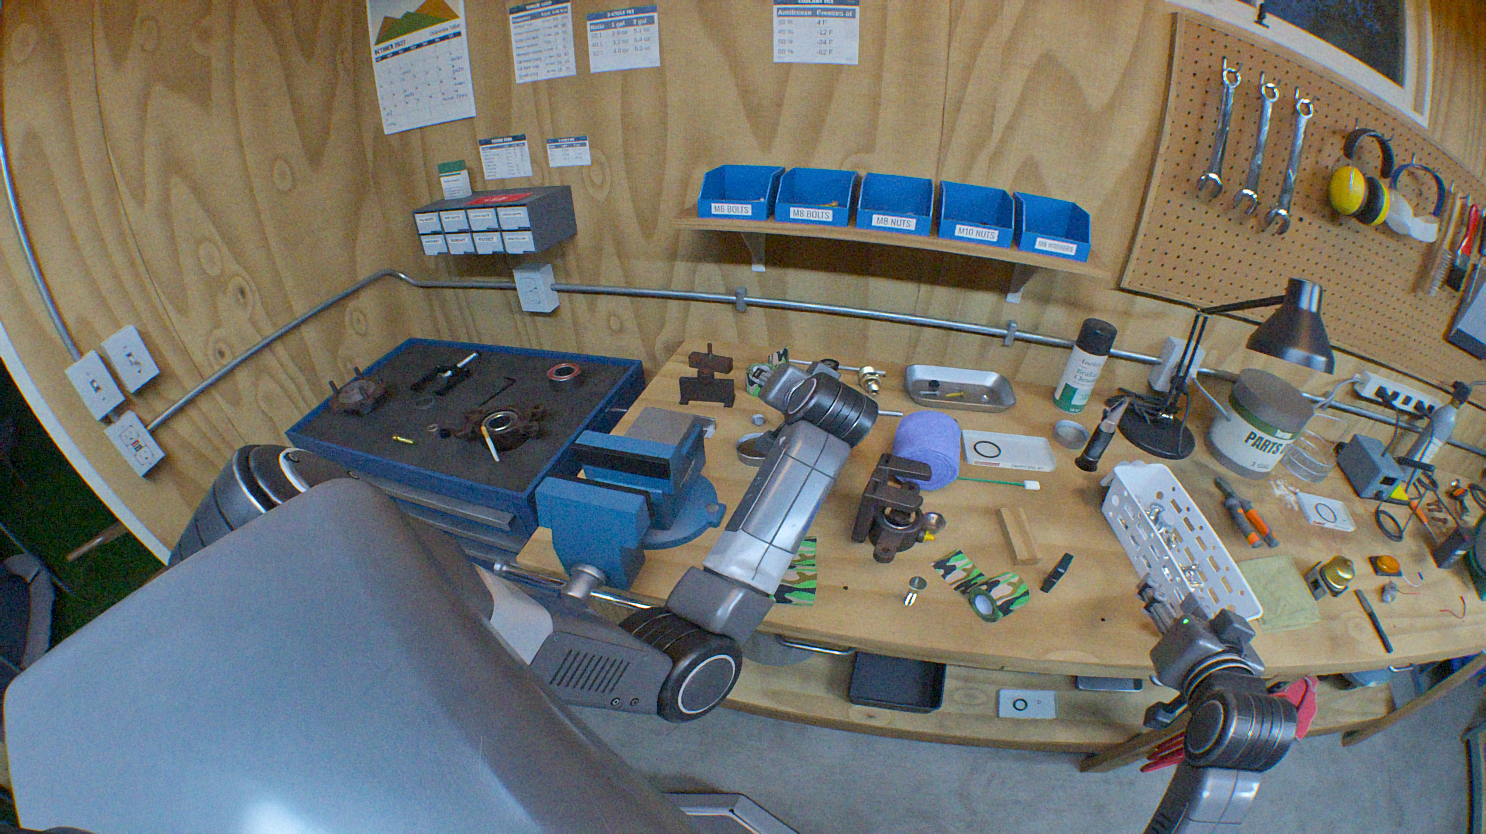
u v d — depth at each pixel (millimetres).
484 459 909
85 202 393
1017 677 1110
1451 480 639
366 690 79
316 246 947
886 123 740
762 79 735
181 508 722
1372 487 624
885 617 590
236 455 179
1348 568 468
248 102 629
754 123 794
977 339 969
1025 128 677
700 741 1208
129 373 559
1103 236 755
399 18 717
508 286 1142
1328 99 387
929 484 747
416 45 763
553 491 539
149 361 597
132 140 431
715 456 830
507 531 924
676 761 1159
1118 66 547
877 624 583
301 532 111
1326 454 776
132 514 606
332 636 88
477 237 921
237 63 553
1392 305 546
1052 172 712
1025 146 698
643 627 431
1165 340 838
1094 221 743
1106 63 551
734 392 971
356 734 71
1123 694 1020
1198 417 895
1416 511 580
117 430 547
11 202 237
